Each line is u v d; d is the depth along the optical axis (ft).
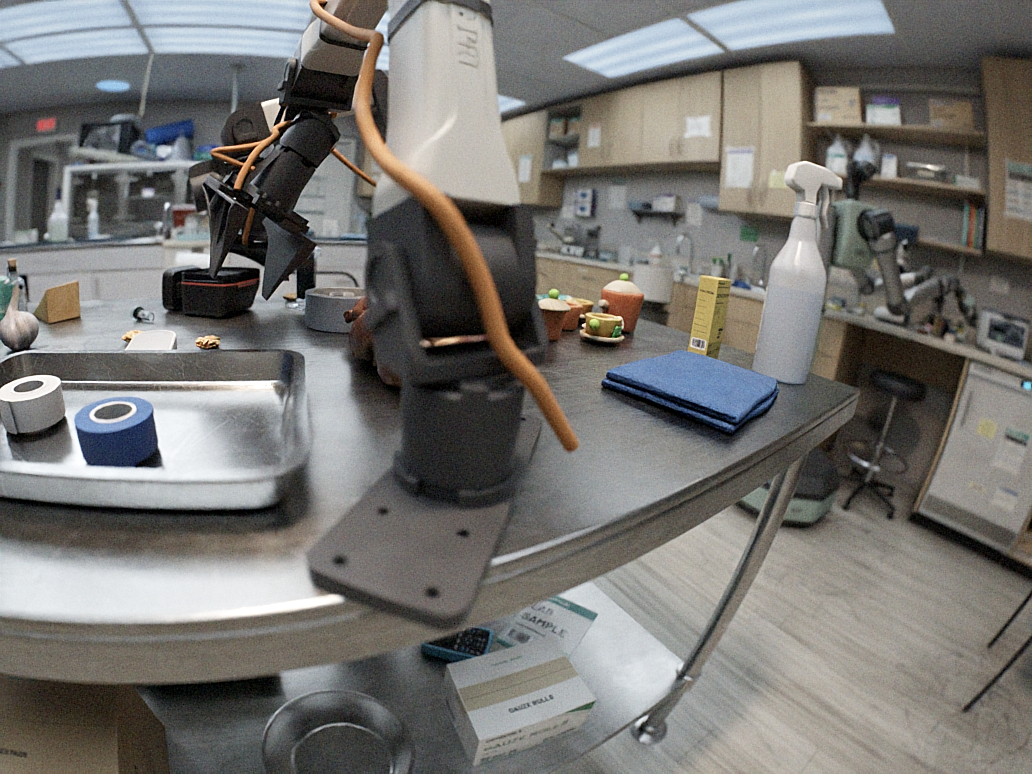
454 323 0.673
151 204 13.193
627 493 0.794
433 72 0.634
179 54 8.775
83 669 0.306
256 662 0.436
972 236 4.082
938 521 3.946
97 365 0.936
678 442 1.028
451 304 0.644
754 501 5.122
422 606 0.454
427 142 0.629
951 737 1.039
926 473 4.923
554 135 13.827
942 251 4.986
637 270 7.979
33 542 0.380
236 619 0.413
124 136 11.075
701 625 3.379
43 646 0.274
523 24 8.182
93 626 0.315
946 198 4.751
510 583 0.615
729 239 9.528
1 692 0.640
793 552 4.313
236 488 0.583
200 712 1.496
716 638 1.958
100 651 0.320
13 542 0.358
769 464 1.047
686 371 1.431
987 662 1.502
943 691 1.555
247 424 0.908
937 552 3.545
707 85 8.394
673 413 1.224
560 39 8.739
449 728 1.777
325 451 0.855
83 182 10.015
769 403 1.273
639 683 2.086
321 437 0.911
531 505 0.744
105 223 12.389
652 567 4.324
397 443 0.930
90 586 0.363
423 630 0.557
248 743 1.415
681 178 10.634
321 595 0.481
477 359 0.659
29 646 0.262
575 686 1.778
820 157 7.118
